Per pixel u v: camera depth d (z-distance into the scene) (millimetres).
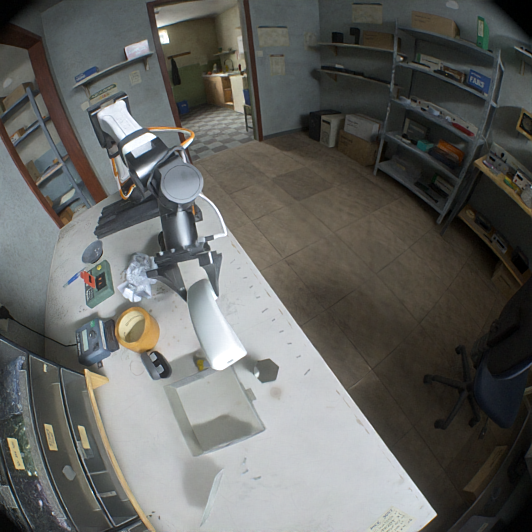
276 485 271
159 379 409
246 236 1653
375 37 1053
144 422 350
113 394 383
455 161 1241
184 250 302
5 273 370
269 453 314
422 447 698
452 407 782
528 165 655
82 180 1738
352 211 1735
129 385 398
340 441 312
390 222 1639
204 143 2849
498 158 830
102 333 444
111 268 603
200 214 434
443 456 615
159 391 393
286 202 1848
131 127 293
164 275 329
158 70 1393
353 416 338
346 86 2002
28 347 380
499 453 392
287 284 1390
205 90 4381
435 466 594
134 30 897
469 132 969
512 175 867
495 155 848
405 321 1157
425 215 1675
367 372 1025
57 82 832
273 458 307
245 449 321
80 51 751
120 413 357
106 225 673
